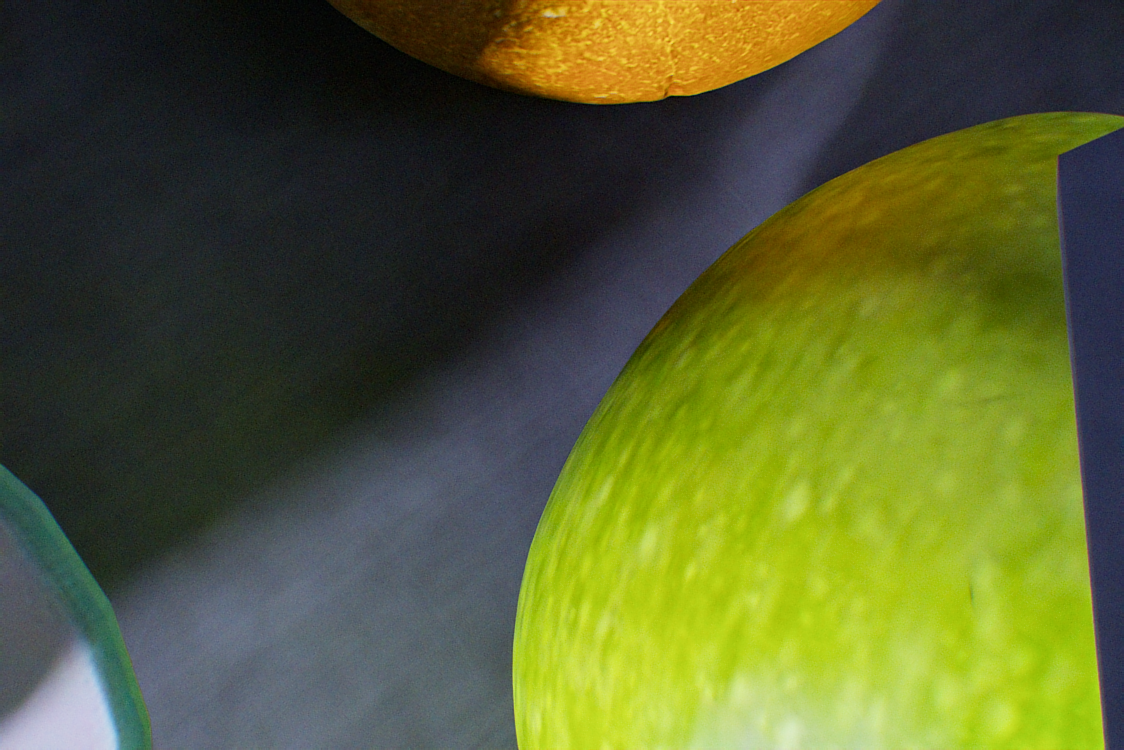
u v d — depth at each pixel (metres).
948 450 0.200
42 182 0.230
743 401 0.210
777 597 0.201
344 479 0.246
